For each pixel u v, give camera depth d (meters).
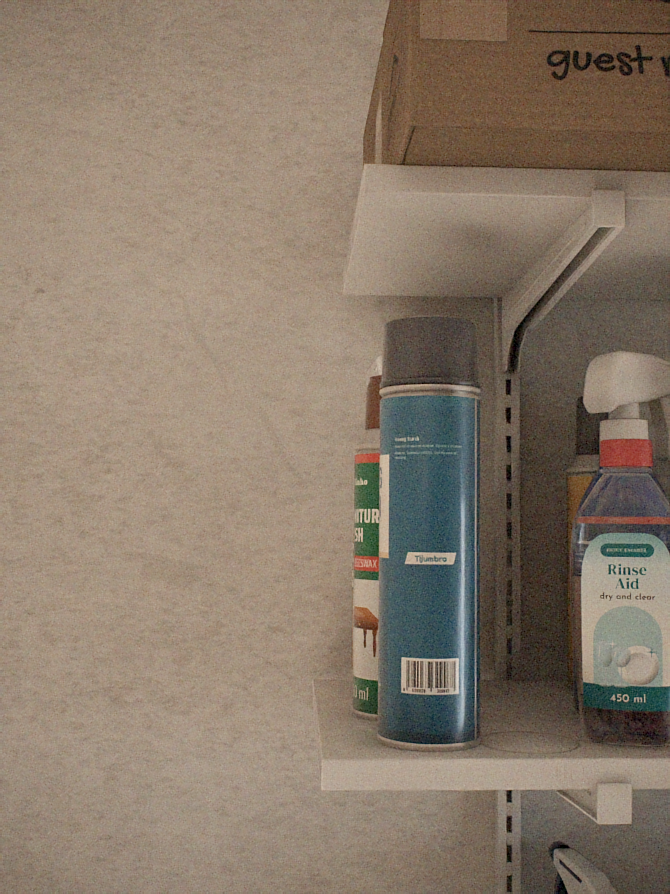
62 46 0.913
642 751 0.605
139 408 0.892
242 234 0.907
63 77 0.911
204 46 0.918
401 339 0.627
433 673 0.604
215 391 0.895
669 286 0.844
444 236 0.701
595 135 0.559
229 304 0.902
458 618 0.610
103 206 0.904
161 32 0.918
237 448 0.892
